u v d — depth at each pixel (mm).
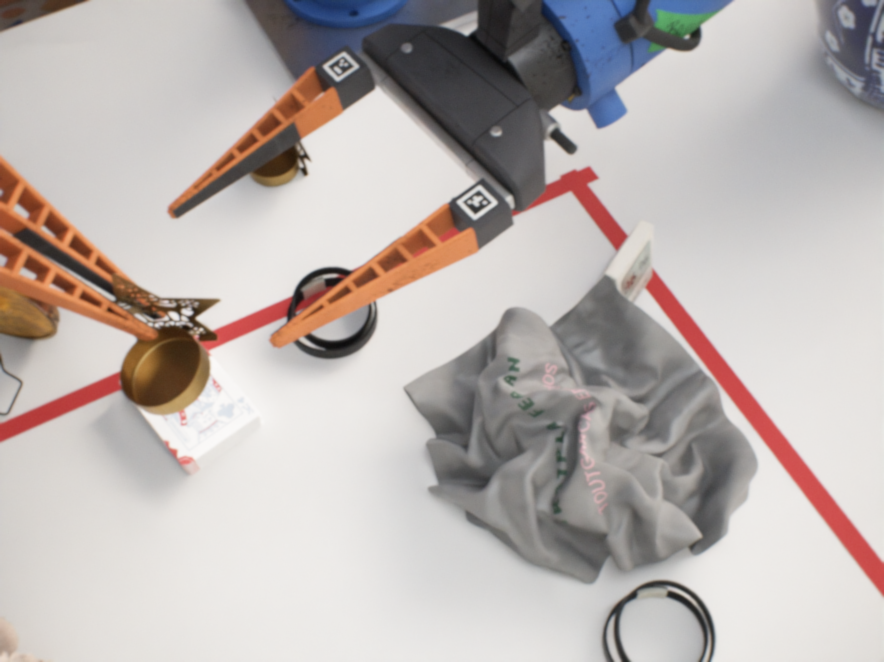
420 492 755
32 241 495
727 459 732
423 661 695
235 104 946
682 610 707
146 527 747
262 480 763
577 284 840
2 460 776
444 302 835
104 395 801
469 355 778
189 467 756
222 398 778
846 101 929
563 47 541
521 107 533
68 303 499
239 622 711
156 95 954
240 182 901
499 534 728
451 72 549
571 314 797
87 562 735
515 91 538
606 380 765
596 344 798
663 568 722
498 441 729
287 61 957
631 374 788
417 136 922
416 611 712
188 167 911
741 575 718
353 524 744
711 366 799
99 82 964
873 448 762
